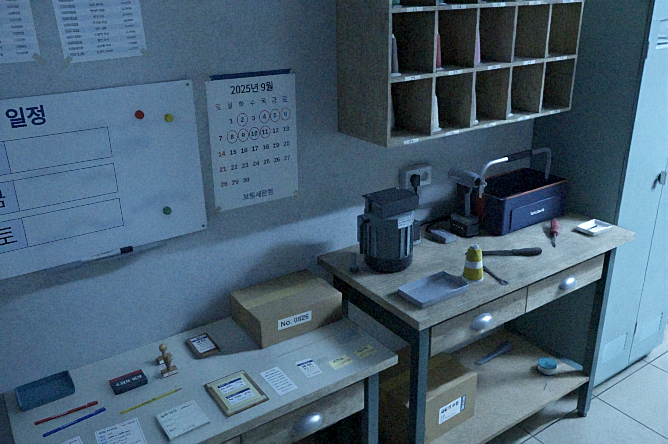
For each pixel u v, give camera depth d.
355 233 2.204
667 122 2.352
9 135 1.454
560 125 2.484
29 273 1.589
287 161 1.942
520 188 2.579
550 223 2.363
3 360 1.618
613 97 2.262
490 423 2.249
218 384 1.635
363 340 1.832
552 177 2.461
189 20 1.629
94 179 1.600
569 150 2.475
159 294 1.824
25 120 1.464
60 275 1.637
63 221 1.587
